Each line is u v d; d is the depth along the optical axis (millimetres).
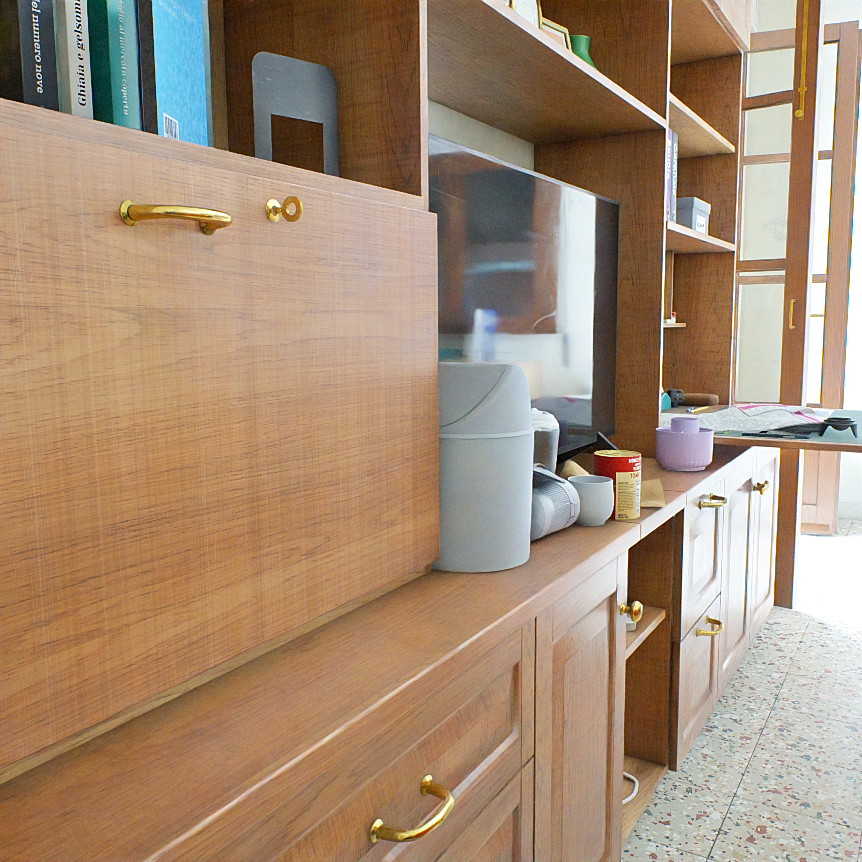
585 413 1900
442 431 1145
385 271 997
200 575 769
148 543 716
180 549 747
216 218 700
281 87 1039
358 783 759
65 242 632
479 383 1166
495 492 1148
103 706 686
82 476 656
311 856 711
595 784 1335
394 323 1019
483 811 986
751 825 1743
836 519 4068
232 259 781
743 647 2389
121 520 690
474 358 1430
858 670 2508
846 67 3784
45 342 623
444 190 1313
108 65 884
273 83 1031
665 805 1817
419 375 1076
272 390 839
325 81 1081
